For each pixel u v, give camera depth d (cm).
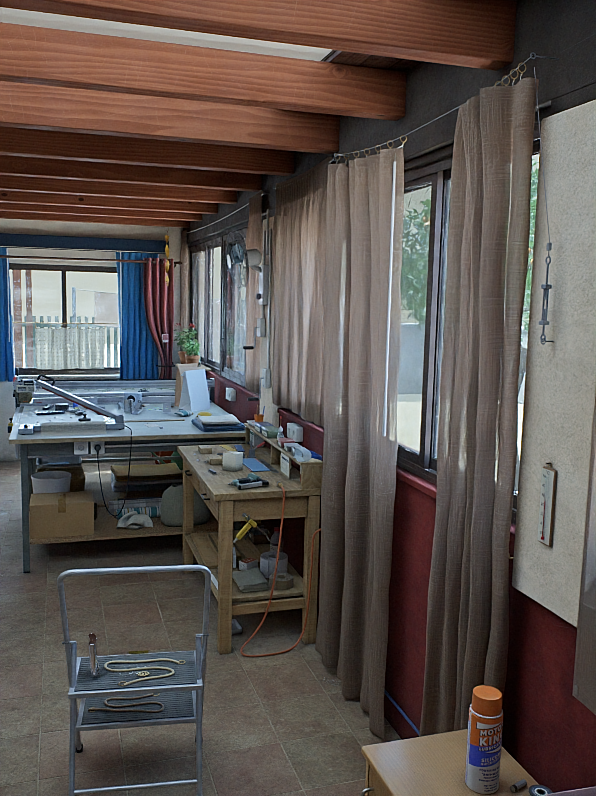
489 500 217.1
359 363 305.0
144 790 268.4
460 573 233.4
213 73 263.8
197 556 435.7
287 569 418.2
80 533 491.1
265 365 477.0
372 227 287.5
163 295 781.5
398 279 276.9
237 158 412.1
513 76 218.2
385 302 278.5
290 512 374.5
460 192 221.3
